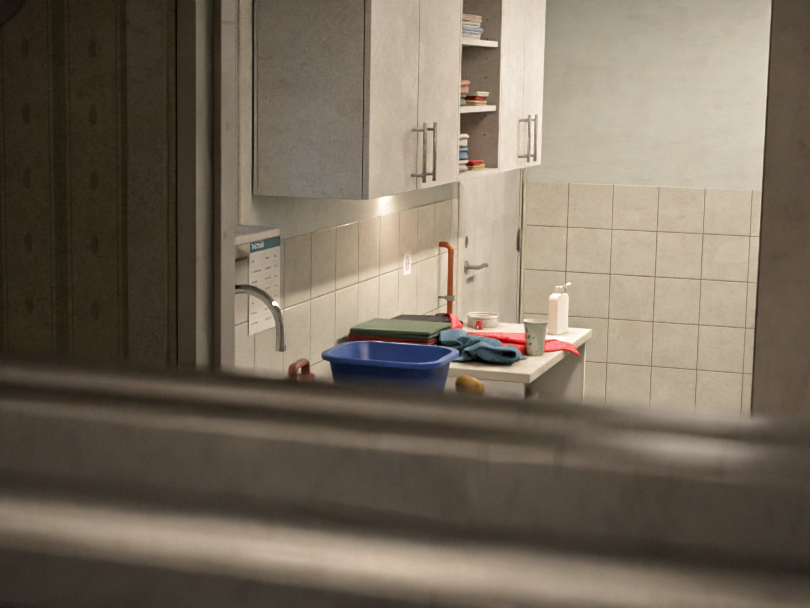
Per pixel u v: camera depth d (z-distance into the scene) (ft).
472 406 0.891
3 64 7.048
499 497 0.802
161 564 0.871
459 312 19.857
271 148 13.436
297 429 0.835
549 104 22.581
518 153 17.965
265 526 0.880
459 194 19.548
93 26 6.874
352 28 13.052
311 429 0.833
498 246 21.688
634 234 22.416
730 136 21.804
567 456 0.789
